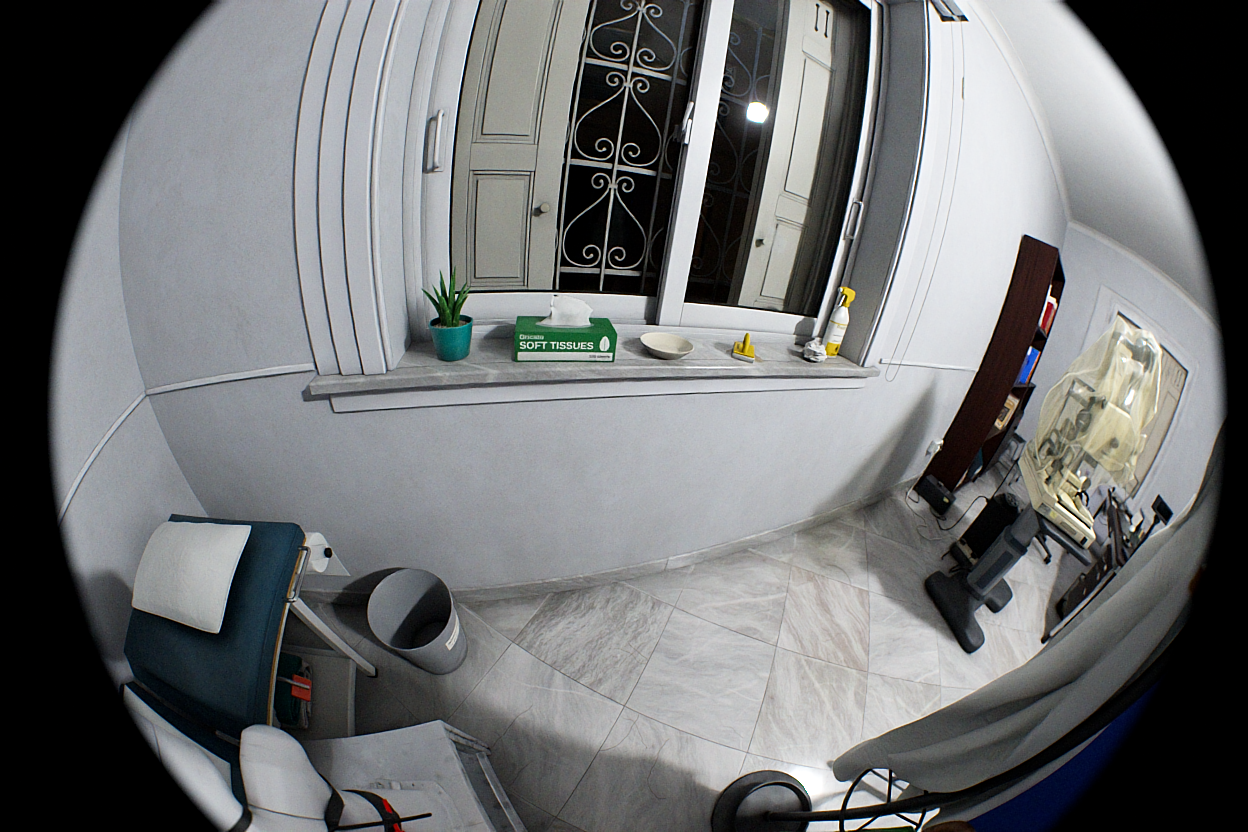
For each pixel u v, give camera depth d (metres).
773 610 1.282
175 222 0.206
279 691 0.402
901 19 0.461
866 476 1.688
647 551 1.306
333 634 0.620
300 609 0.511
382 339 0.587
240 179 0.280
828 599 1.330
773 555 1.546
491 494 0.910
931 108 0.594
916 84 0.579
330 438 0.655
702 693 0.967
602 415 0.890
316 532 0.766
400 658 0.864
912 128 0.678
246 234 0.350
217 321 0.390
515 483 0.917
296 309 0.486
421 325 0.749
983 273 1.167
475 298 0.815
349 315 0.530
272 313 0.461
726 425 1.060
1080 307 1.571
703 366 0.856
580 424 0.883
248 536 0.433
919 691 0.870
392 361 0.626
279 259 0.418
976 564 1.257
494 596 1.156
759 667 1.058
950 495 1.836
